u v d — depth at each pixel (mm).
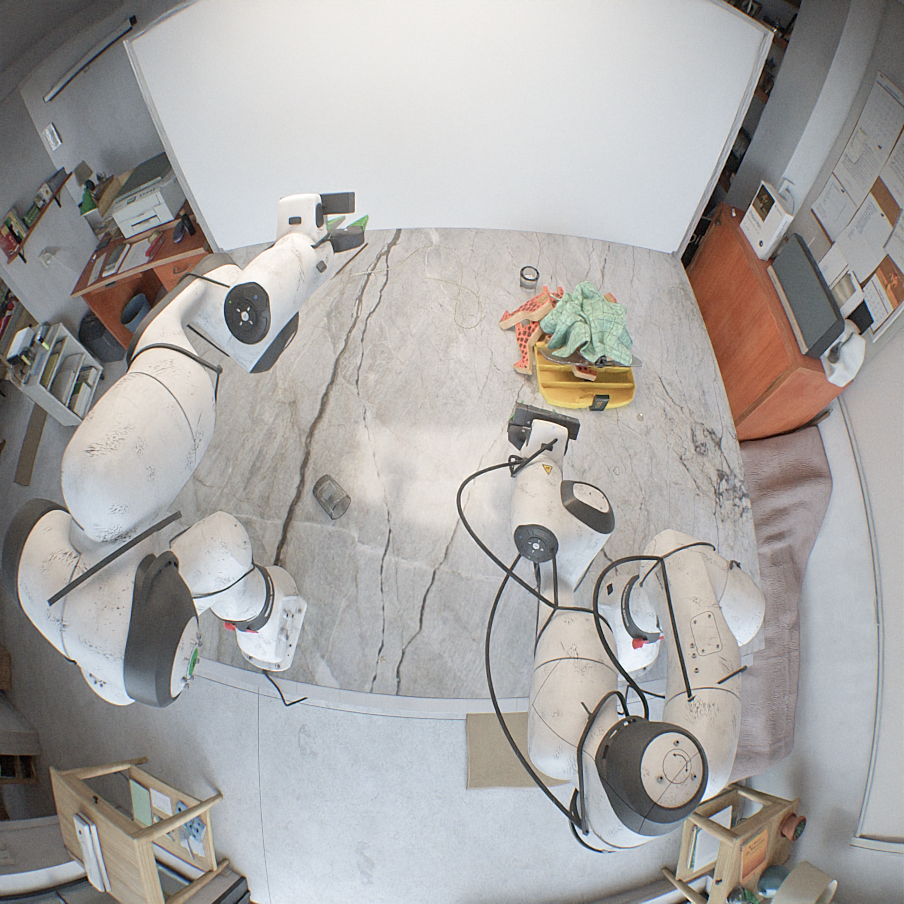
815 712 846
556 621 442
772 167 971
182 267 1556
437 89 819
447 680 756
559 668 381
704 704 320
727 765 262
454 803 1283
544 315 983
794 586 1036
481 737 1391
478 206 1167
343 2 577
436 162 1027
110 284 1506
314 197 444
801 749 850
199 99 716
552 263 1185
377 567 845
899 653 479
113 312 1885
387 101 845
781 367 924
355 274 1163
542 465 625
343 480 919
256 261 396
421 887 1108
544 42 678
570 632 411
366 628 795
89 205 1348
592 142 921
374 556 854
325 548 859
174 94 669
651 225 1147
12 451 1870
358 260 1192
